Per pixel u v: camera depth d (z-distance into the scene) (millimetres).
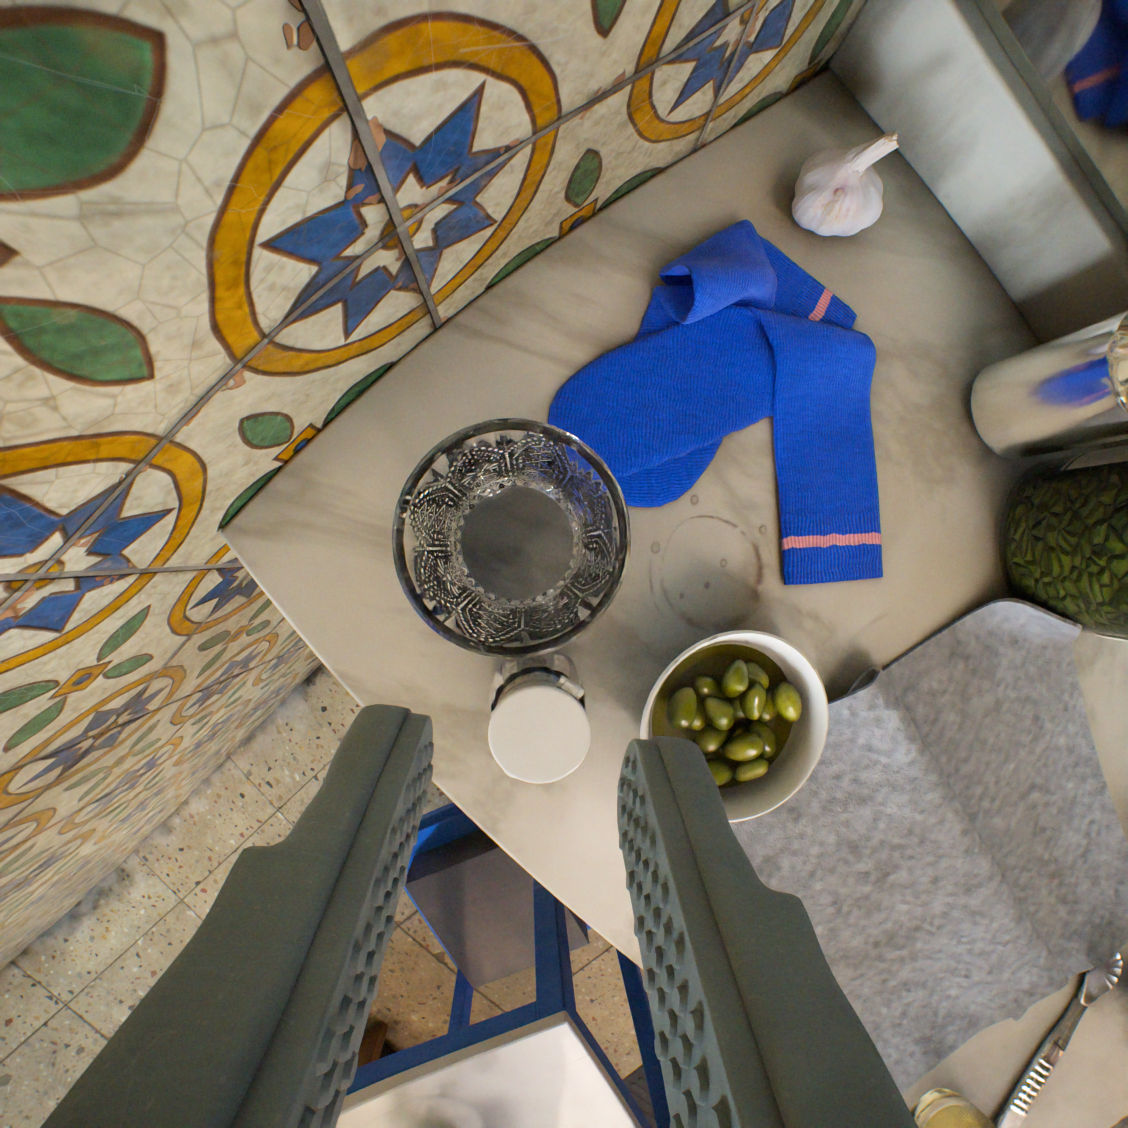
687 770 77
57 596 195
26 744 276
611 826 308
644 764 79
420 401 288
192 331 149
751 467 310
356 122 128
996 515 331
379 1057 1144
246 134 110
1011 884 344
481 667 297
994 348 327
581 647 303
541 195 238
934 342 321
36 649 211
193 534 257
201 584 315
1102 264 267
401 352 283
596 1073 402
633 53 180
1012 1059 355
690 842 63
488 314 290
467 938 884
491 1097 393
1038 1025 357
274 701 1032
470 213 212
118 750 427
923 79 271
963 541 328
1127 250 260
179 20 87
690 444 297
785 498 307
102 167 95
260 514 280
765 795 281
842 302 309
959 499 327
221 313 153
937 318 321
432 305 262
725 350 297
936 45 256
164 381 156
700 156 299
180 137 100
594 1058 408
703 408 298
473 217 216
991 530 331
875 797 317
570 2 140
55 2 77
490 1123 394
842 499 313
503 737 201
